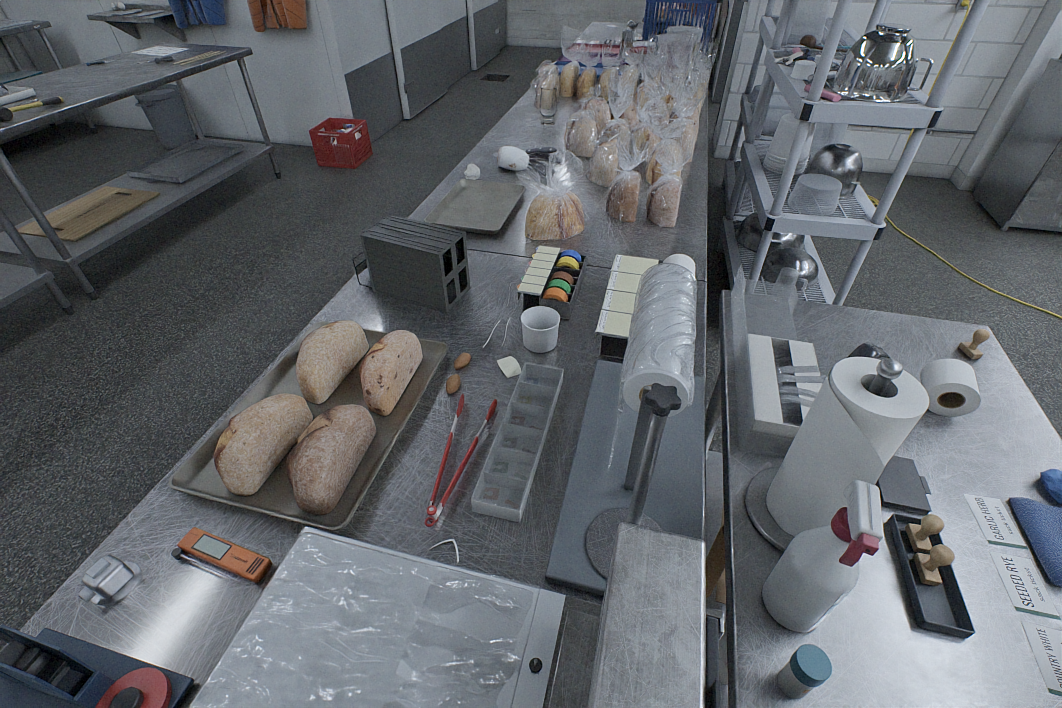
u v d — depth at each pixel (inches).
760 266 89.24
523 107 97.62
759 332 46.85
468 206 66.08
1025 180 125.40
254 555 30.25
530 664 23.86
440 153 173.81
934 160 154.61
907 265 119.98
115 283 115.45
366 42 168.78
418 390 41.36
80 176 160.33
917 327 47.32
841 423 25.12
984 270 118.26
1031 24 130.48
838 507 26.60
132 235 131.97
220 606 28.84
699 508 32.39
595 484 33.75
